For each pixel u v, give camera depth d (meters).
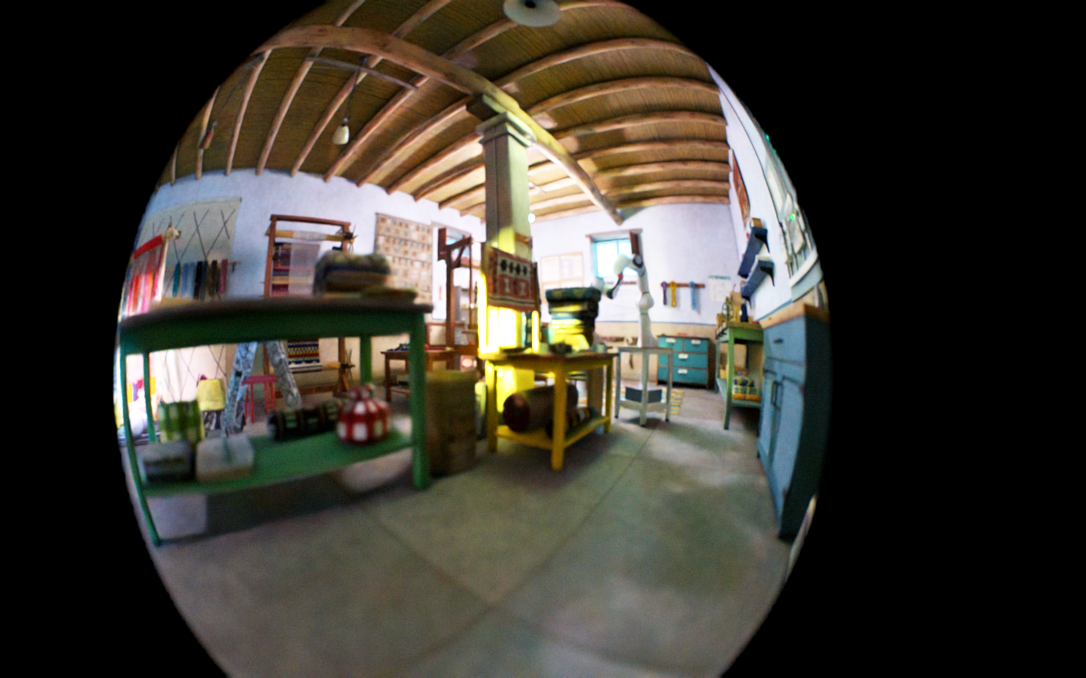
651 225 4.480
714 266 3.721
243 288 2.981
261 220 3.016
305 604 0.566
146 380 0.647
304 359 3.202
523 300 2.015
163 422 0.707
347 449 1.178
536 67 1.797
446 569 0.809
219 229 2.509
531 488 1.342
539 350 1.672
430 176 4.214
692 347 3.887
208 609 0.344
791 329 0.603
